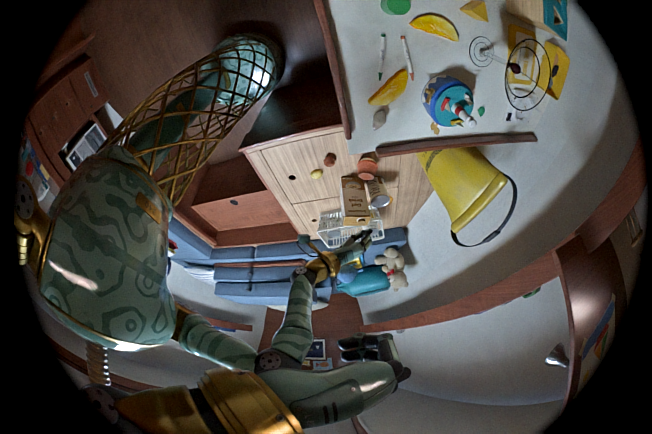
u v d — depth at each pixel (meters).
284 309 1.672
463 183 0.444
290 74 0.903
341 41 0.255
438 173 0.504
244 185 1.096
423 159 0.564
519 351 0.335
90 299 0.068
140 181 0.205
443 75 0.284
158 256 0.204
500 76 0.264
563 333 0.174
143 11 0.323
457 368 0.644
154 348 0.883
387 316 1.382
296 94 0.818
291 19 0.657
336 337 1.778
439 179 0.507
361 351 0.136
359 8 0.206
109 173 0.153
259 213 1.179
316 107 0.671
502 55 0.222
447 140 0.409
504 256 0.517
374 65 0.290
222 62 0.655
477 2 0.137
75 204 0.087
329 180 0.780
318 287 1.379
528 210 0.425
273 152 0.655
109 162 0.164
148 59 0.603
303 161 0.696
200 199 1.124
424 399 0.732
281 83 0.940
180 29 0.546
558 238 0.297
